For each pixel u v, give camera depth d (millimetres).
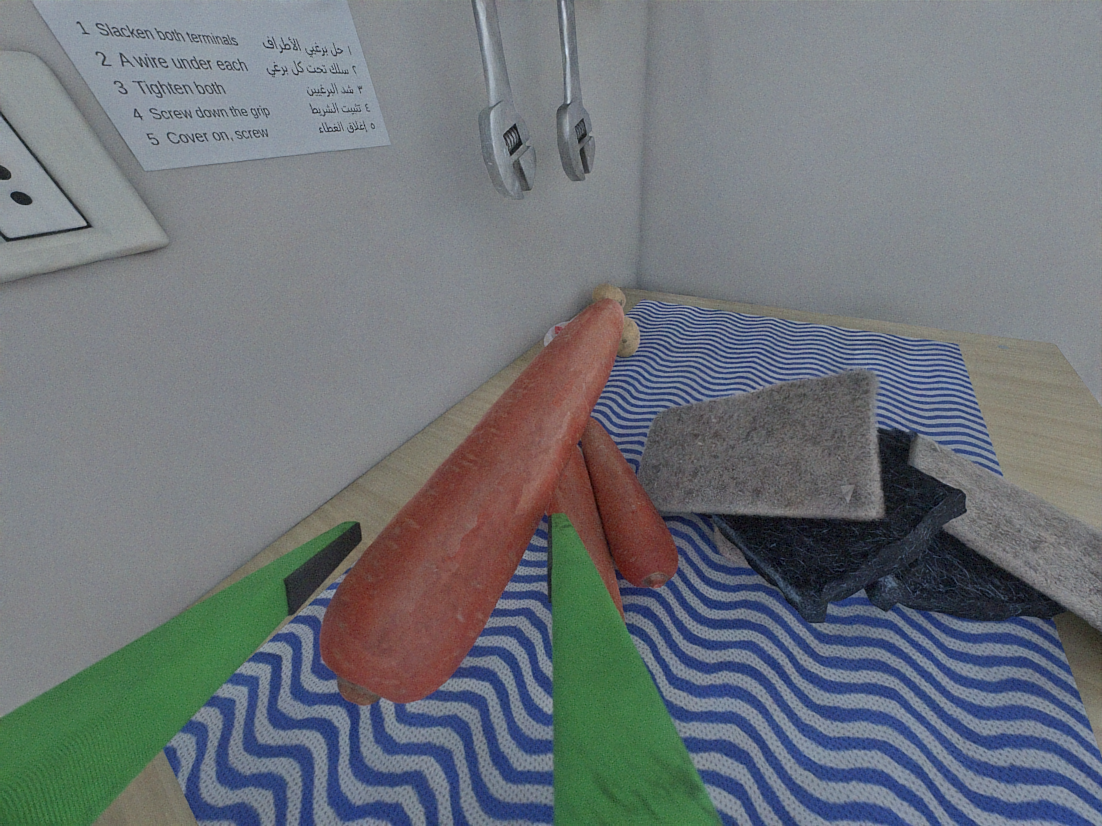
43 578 193
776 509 195
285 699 200
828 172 515
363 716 191
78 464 192
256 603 71
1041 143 409
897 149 469
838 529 189
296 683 205
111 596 217
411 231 312
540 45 375
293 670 211
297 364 266
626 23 487
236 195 215
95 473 198
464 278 374
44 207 159
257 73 208
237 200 216
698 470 248
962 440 305
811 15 446
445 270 352
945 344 420
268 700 200
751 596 222
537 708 187
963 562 200
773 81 494
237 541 265
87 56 162
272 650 220
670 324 517
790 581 182
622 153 569
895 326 463
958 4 389
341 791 169
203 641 60
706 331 492
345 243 272
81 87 163
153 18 174
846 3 427
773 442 216
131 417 204
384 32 256
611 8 453
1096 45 362
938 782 156
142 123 179
